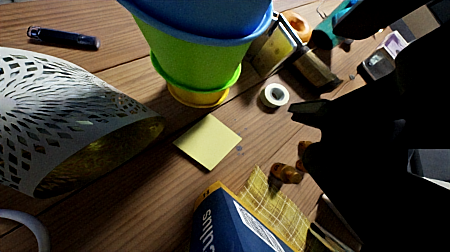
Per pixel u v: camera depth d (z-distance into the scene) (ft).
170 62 0.267
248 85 0.720
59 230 0.388
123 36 0.569
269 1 0.173
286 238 0.592
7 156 0.184
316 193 0.703
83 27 0.528
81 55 0.504
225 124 0.627
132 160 0.482
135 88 0.539
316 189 0.709
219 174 0.567
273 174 0.622
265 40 0.576
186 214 0.497
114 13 0.579
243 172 0.603
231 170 0.587
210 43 0.180
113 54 0.541
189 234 0.487
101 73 0.513
